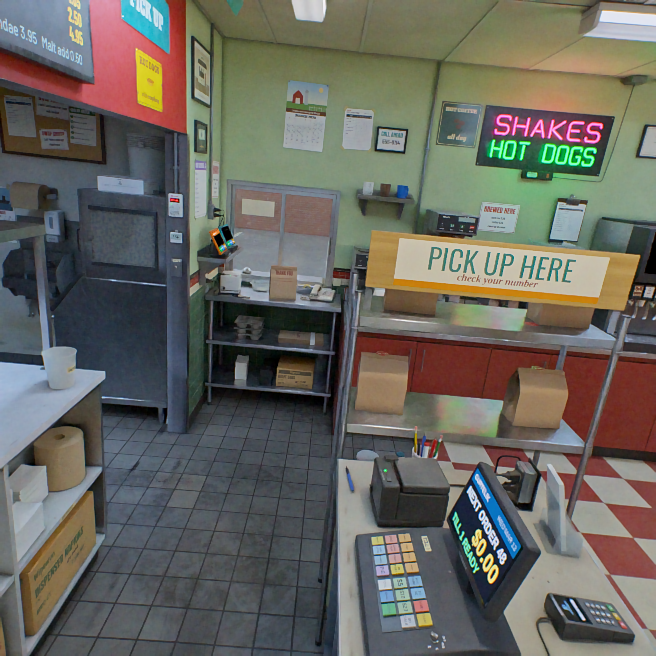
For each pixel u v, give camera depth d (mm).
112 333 3256
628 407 3467
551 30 2639
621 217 3782
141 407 3709
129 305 3196
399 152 3629
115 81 1885
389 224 3812
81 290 3168
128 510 2626
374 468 1421
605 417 3493
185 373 3262
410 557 1167
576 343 1589
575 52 2995
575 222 3756
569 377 3403
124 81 1961
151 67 2212
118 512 2605
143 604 2092
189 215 2989
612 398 3448
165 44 2359
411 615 1020
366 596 1083
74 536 2004
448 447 3575
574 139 3578
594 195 3734
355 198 3754
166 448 3214
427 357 3368
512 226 3801
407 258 1508
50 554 1834
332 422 3764
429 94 3530
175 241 2977
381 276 1526
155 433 3377
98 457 2151
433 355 3363
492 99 3537
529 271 1517
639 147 3616
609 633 1070
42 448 1924
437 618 1015
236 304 4021
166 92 2432
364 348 3352
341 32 3023
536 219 3791
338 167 3687
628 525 2928
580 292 1536
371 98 3541
